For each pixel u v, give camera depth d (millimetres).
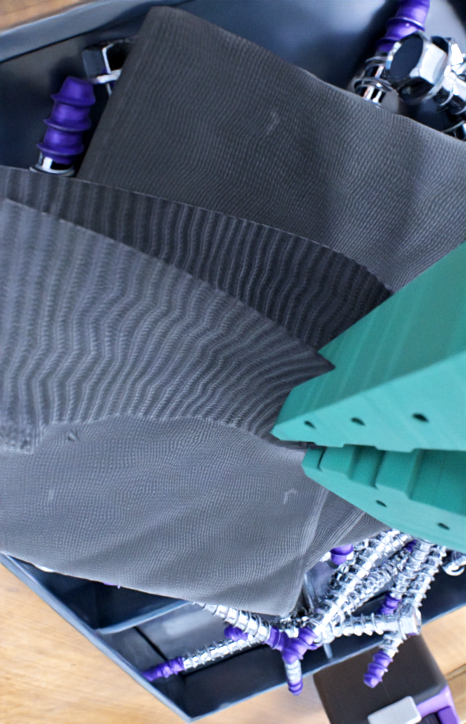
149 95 77
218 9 96
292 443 102
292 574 129
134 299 78
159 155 82
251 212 92
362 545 209
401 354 59
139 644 228
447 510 75
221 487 118
